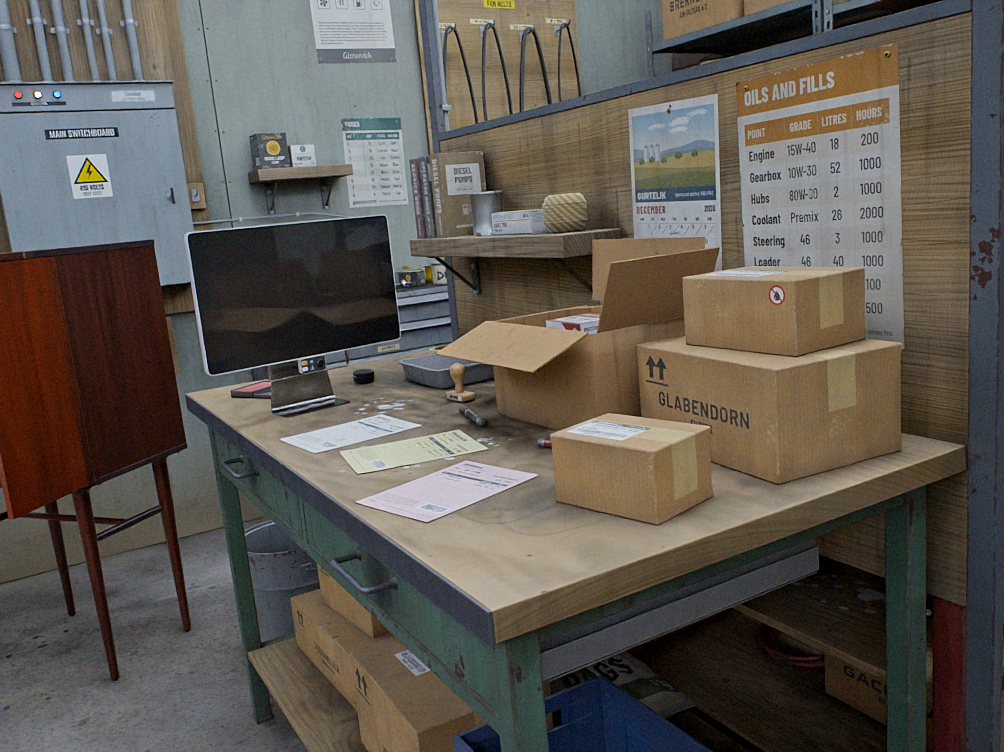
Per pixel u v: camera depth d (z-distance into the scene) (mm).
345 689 1925
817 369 1106
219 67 3510
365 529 1110
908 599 1230
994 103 1085
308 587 2428
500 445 1407
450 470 1294
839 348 1165
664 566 941
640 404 1414
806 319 1135
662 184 1636
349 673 1880
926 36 1147
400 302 3488
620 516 1047
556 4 4213
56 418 2247
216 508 3709
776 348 1155
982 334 1149
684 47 4186
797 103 1342
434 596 947
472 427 1538
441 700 1533
